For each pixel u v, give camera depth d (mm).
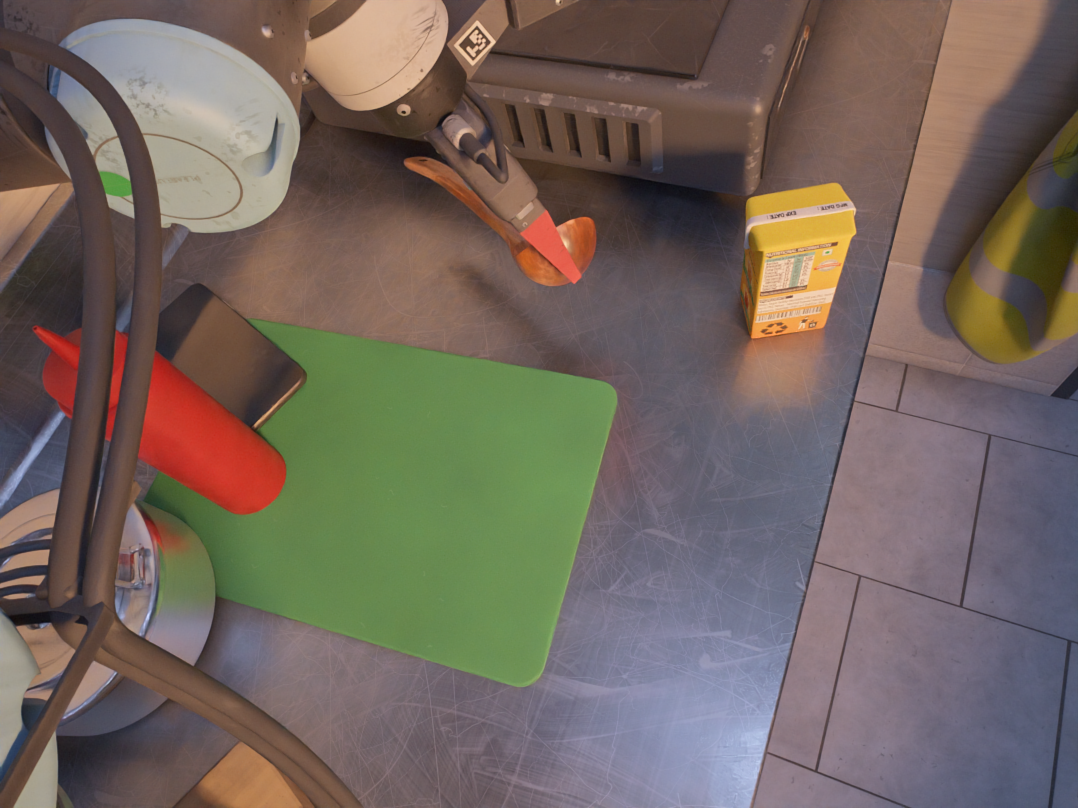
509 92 557
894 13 649
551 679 456
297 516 529
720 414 513
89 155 150
